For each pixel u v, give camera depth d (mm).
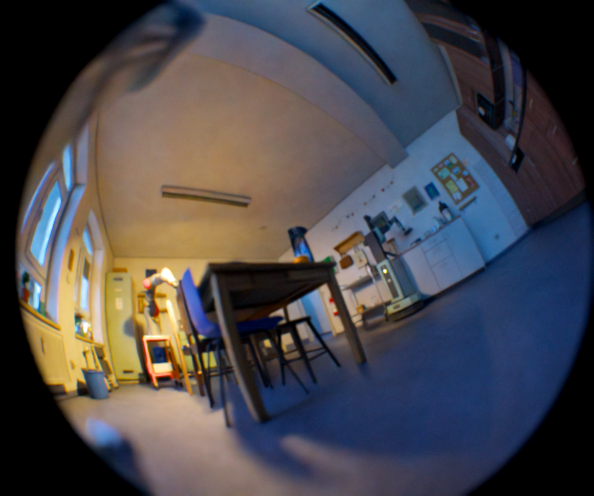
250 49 888
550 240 478
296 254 1473
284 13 618
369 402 514
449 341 671
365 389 651
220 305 743
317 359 1870
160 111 1164
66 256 680
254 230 4064
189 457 236
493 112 921
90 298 1457
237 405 831
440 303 1785
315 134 2344
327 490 135
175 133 1523
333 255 4306
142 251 3018
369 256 3651
